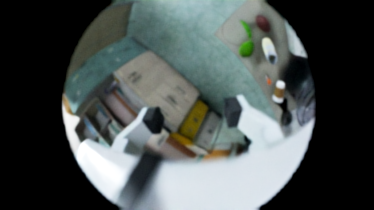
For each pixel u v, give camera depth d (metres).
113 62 1.009
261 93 1.092
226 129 2.137
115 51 1.070
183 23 0.936
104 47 0.979
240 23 0.241
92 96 0.788
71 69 0.454
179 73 1.609
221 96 1.538
